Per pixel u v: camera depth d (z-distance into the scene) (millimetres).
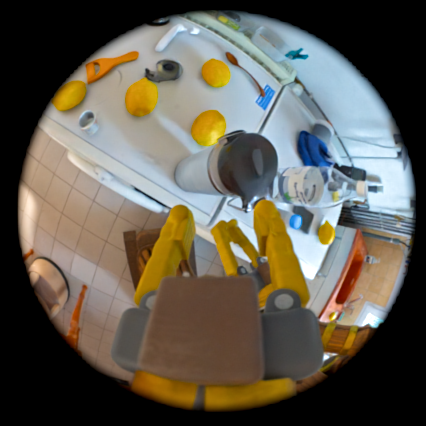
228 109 448
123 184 491
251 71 463
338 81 416
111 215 1085
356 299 1043
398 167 512
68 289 911
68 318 916
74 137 290
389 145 471
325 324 203
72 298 953
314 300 1065
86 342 983
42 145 738
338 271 1025
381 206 886
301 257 653
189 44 362
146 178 388
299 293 81
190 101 401
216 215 479
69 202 928
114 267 1120
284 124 541
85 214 996
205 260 1429
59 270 877
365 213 1127
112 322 1119
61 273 884
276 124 525
